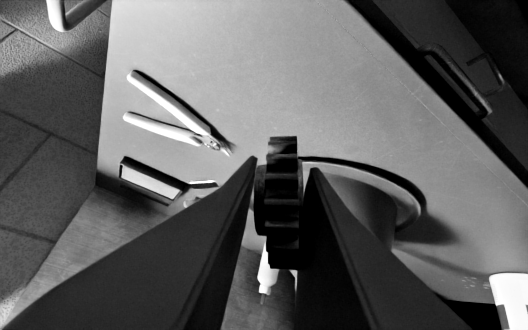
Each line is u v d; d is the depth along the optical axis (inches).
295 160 2.67
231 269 2.75
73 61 25.23
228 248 2.18
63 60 24.74
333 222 2.26
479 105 10.55
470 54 24.79
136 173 15.81
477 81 21.05
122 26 7.56
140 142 13.43
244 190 2.57
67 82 24.20
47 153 21.28
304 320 2.55
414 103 7.33
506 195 9.73
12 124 20.69
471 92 10.15
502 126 19.77
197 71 8.35
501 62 37.76
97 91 25.48
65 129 22.67
